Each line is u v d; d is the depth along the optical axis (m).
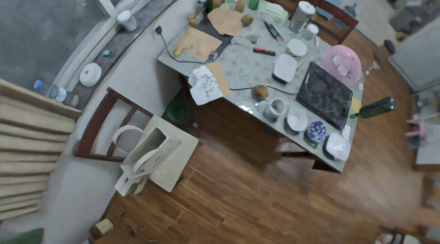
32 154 0.313
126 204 1.292
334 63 0.747
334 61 0.747
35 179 0.336
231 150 1.441
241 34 0.871
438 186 1.143
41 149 0.336
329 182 1.337
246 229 1.245
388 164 1.343
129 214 1.266
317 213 1.258
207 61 0.833
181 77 1.082
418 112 1.453
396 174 1.297
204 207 1.306
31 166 0.310
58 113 0.392
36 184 0.344
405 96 1.605
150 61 0.872
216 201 1.321
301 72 0.821
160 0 0.686
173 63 0.832
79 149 0.588
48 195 0.494
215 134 1.478
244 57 0.840
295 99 0.778
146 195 1.325
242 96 0.781
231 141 1.462
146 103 1.088
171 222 1.262
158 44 0.846
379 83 1.647
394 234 1.029
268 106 0.688
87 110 0.605
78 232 0.848
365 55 1.769
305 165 1.393
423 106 1.329
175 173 0.965
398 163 1.334
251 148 1.444
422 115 1.384
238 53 0.847
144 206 1.295
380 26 2.018
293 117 0.737
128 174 0.690
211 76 0.764
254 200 1.319
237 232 1.239
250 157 1.423
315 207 1.277
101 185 0.985
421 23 1.547
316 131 0.718
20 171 0.263
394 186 1.255
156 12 0.660
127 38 0.621
